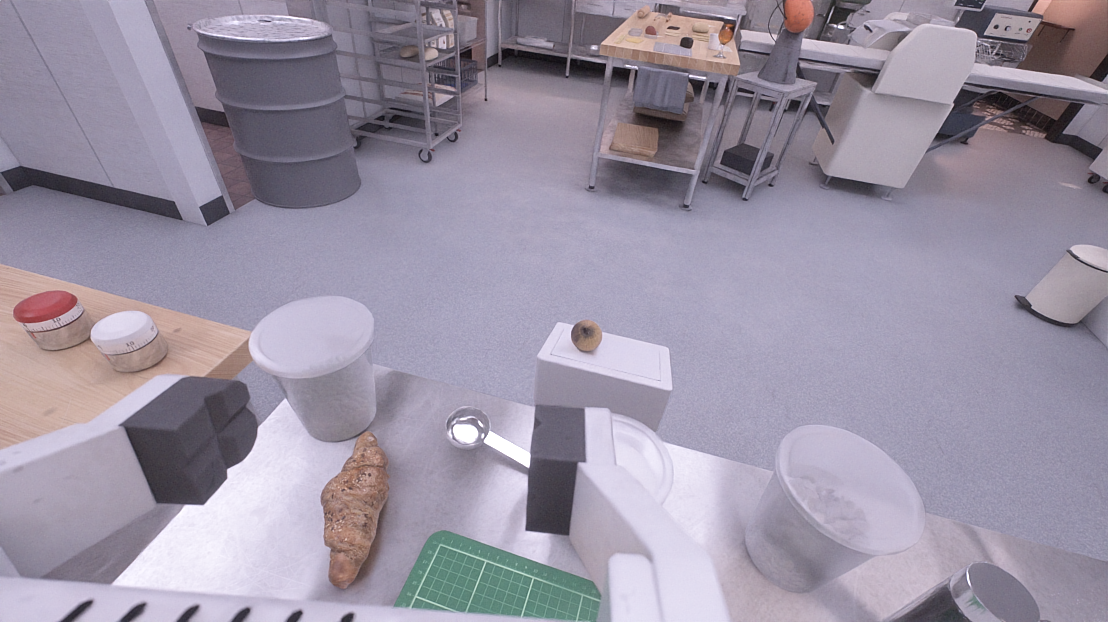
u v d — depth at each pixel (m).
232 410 0.090
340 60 3.159
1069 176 4.437
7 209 2.427
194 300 2.029
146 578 0.430
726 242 2.851
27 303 0.598
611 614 0.053
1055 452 1.812
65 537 0.073
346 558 0.432
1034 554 0.527
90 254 2.206
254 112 2.352
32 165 2.542
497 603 0.438
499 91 4.885
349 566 0.429
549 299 2.260
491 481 0.535
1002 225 3.421
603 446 0.080
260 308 2.028
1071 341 2.386
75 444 0.071
